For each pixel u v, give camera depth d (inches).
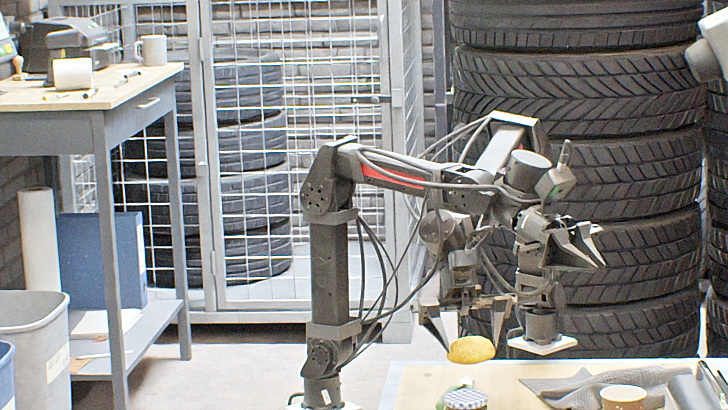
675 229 141.72
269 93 217.90
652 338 142.28
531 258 106.36
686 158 141.44
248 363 198.03
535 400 98.25
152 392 187.65
